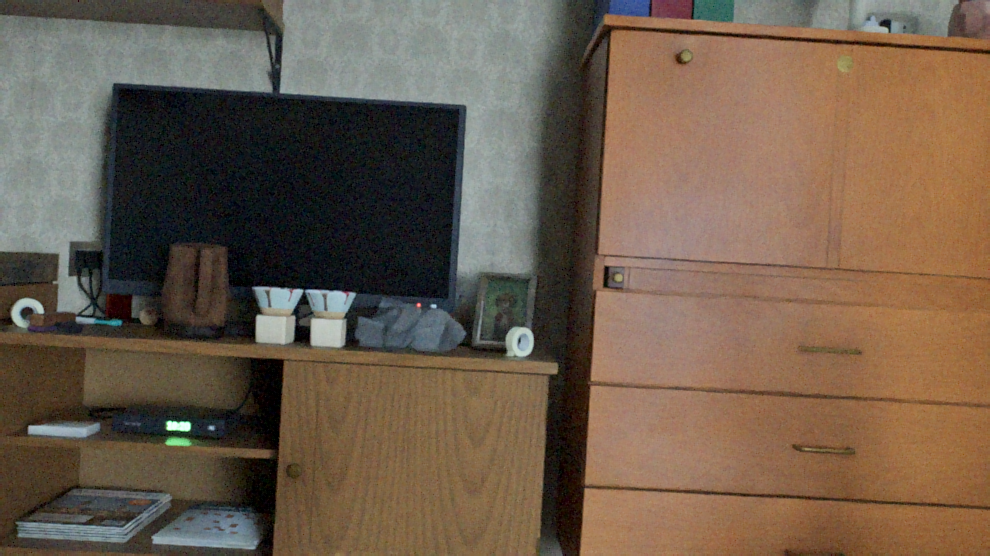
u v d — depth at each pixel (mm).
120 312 2162
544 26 2261
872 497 1835
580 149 2192
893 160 1830
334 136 2041
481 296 1991
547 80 2262
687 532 1827
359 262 2045
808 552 1833
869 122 1828
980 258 1836
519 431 1817
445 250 2049
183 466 2231
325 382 1807
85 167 2237
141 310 2243
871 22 1937
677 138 1819
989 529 1841
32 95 2232
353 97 2251
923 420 1836
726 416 1826
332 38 2248
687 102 1819
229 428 1977
